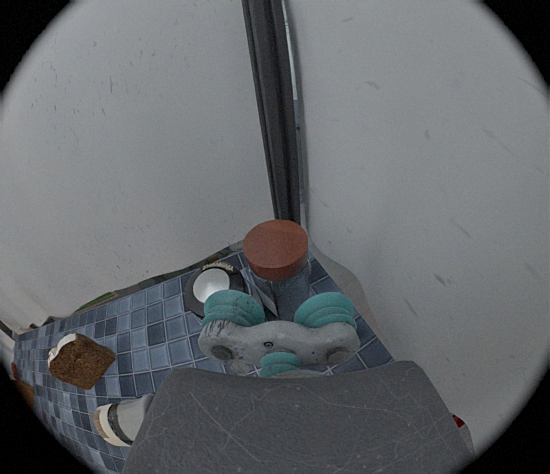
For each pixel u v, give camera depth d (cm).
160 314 20.7
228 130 19.0
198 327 19.4
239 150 21.1
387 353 14.4
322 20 7.8
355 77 9.8
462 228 6.4
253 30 9.6
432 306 9.3
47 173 8.9
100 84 8.2
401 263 12.5
